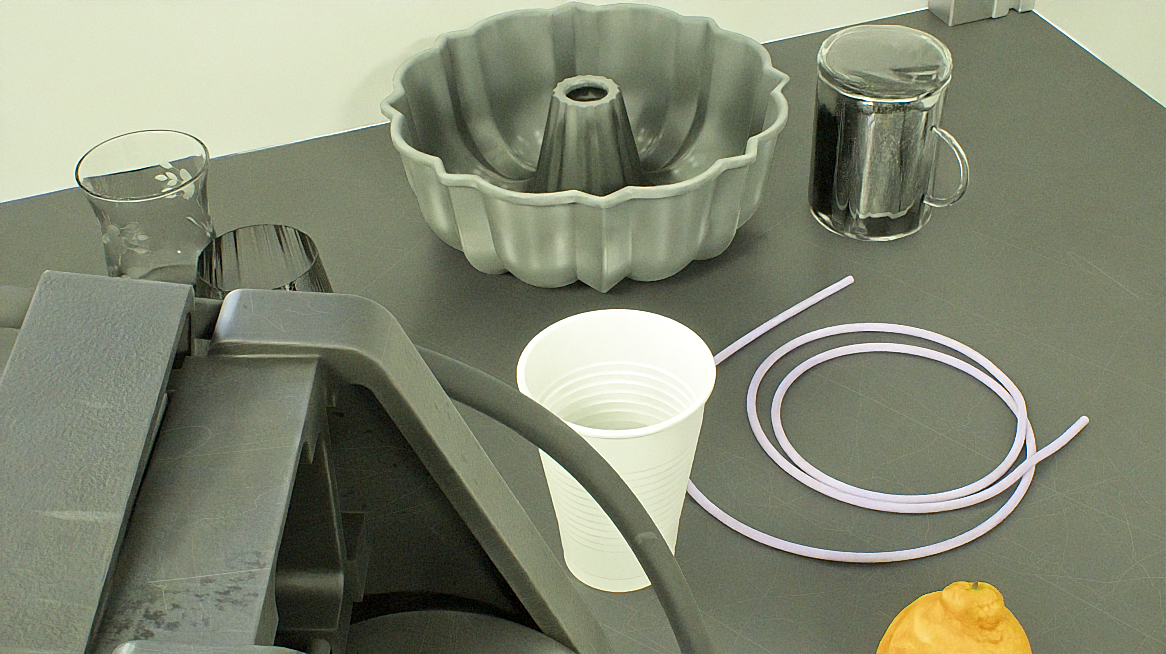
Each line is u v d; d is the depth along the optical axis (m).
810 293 1.008
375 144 1.163
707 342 0.971
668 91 1.131
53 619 0.193
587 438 0.729
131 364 0.224
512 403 0.285
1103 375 0.938
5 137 1.085
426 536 0.277
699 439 0.901
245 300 0.243
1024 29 1.284
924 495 0.855
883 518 0.848
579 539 0.792
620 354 0.805
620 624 0.794
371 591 0.286
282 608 0.258
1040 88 1.208
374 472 0.268
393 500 0.272
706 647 0.313
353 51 1.145
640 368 0.807
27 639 0.190
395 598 0.287
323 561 0.259
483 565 0.282
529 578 0.267
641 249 0.963
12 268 1.049
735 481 0.873
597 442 0.729
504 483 0.270
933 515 0.849
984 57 1.248
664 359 0.797
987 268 1.026
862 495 0.857
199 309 0.246
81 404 0.217
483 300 1.010
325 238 1.069
